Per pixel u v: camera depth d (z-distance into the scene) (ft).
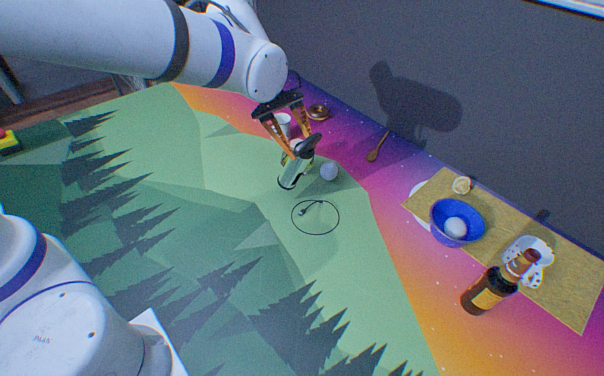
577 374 2.268
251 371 2.201
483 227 2.858
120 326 1.666
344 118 4.371
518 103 2.874
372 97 4.179
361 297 2.602
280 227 3.057
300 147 2.104
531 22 2.510
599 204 2.783
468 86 3.143
